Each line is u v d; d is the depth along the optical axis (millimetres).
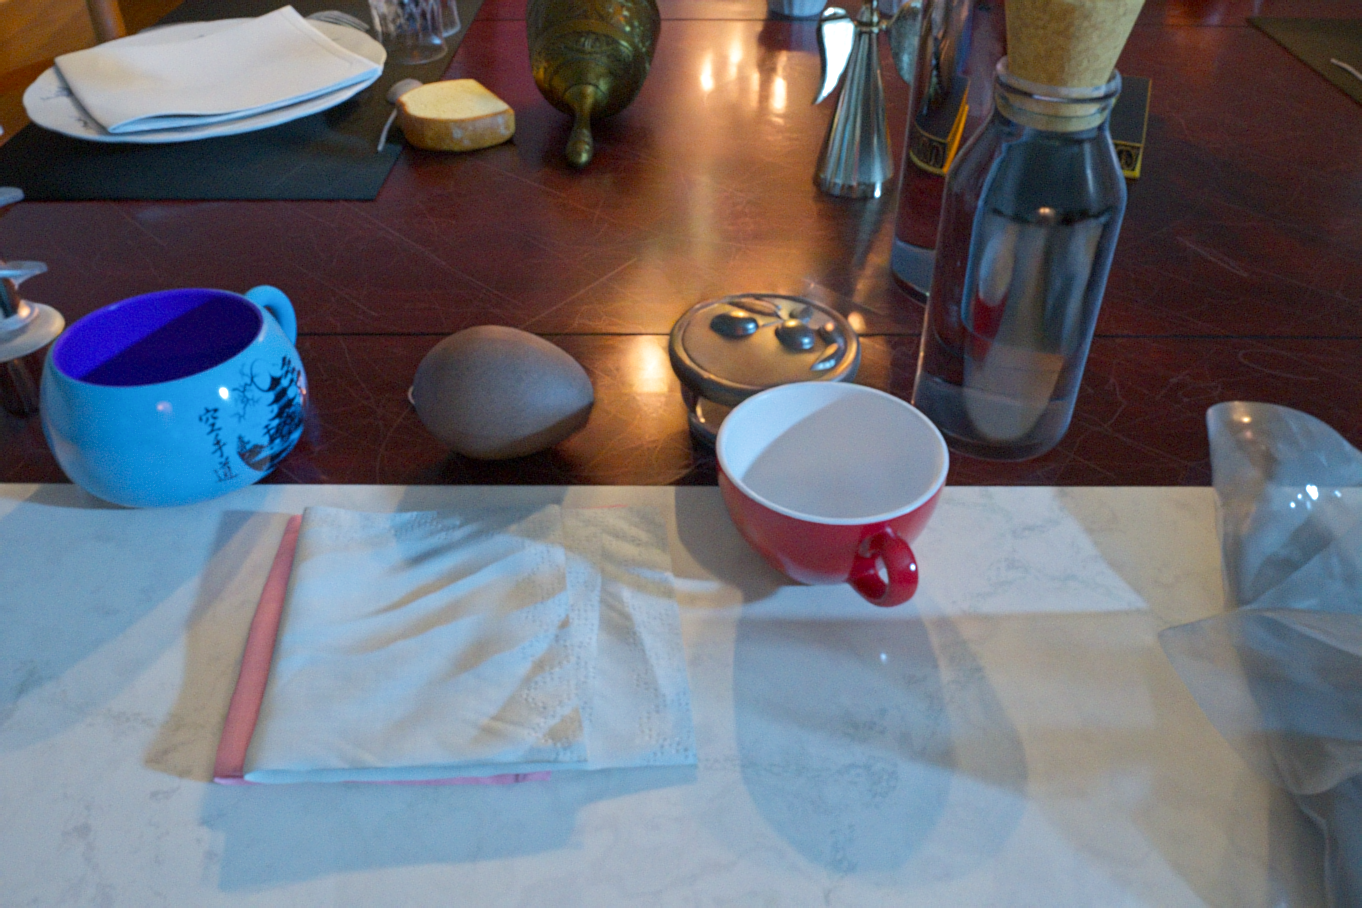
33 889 333
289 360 481
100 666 404
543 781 366
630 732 376
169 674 401
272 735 361
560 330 592
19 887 333
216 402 444
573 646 404
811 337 493
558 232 683
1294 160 776
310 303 616
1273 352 576
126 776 366
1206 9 1066
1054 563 448
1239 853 343
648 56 801
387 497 481
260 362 461
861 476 464
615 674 396
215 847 345
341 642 399
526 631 407
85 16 992
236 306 502
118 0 3741
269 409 463
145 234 684
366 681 388
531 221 695
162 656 408
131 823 352
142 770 368
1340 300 620
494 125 779
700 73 909
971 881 337
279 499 479
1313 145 798
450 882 337
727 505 420
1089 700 392
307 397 500
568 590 426
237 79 855
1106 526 465
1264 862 340
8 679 399
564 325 596
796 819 354
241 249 667
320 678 385
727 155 776
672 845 347
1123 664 405
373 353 575
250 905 330
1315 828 350
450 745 361
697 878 338
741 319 498
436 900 332
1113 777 366
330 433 520
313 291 626
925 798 360
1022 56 414
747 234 680
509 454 485
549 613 415
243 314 505
